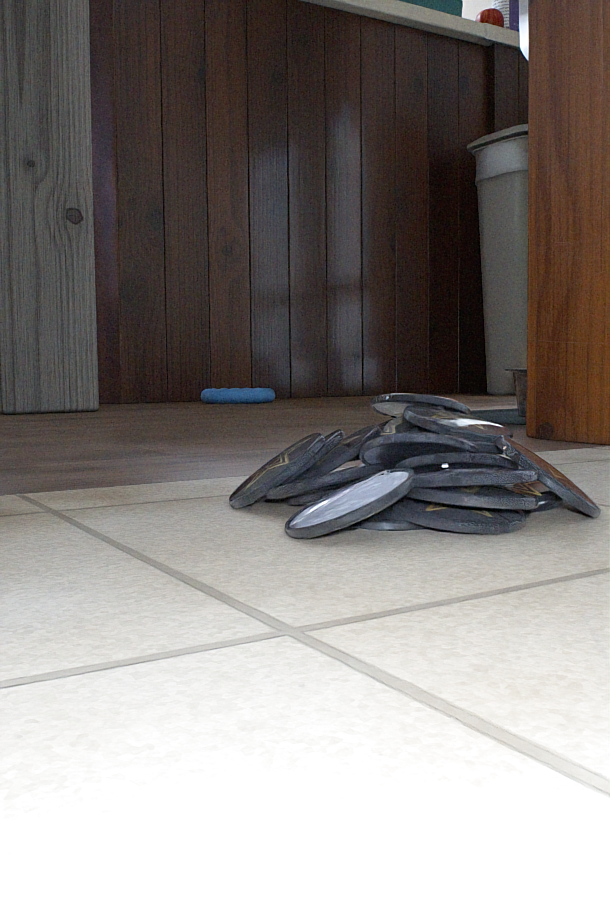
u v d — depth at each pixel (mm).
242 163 1845
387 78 2017
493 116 2167
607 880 112
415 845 122
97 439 856
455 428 419
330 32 1928
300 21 1887
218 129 1810
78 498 461
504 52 2164
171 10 1734
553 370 780
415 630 223
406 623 230
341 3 1903
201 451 718
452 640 215
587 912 105
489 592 260
